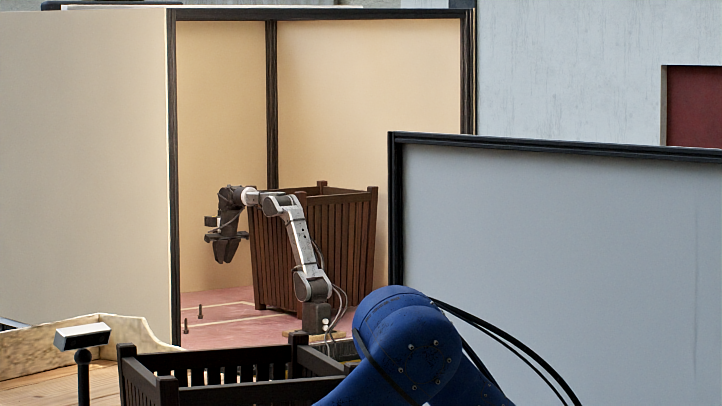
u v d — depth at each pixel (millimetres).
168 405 2449
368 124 5785
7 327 5558
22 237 5403
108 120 4943
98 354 3890
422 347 1684
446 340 1691
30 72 5292
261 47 6159
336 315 5538
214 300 5861
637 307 2813
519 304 3007
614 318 2850
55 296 5259
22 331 3698
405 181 3199
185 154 5998
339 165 5924
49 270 5278
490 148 3006
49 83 5203
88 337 2735
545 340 2967
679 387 2760
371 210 5562
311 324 5113
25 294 5411
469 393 1793
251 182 6174
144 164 4805
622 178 2818
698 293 2720
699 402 2733
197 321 5442
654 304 2786
